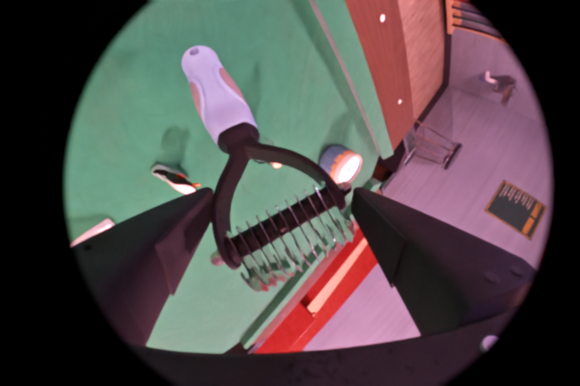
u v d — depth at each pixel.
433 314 0.061
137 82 0.209
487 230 2.114
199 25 0.219
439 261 0.064
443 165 2.225
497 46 1.772
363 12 0.313
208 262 0.447
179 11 0.197
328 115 0.454
